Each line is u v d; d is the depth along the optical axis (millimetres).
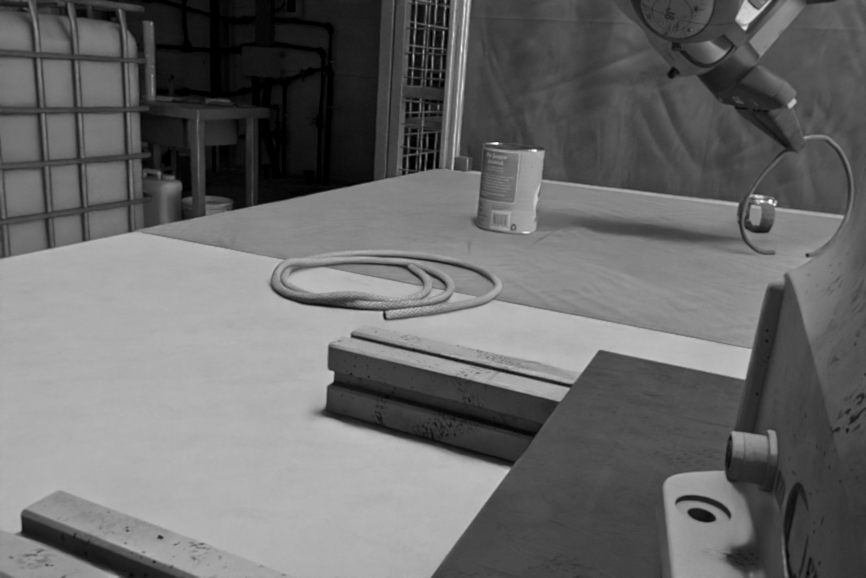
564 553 231
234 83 6856
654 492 270
